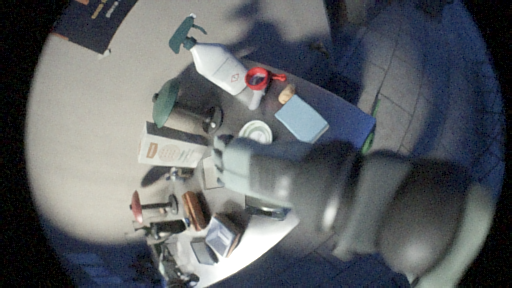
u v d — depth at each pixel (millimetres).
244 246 314
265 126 330
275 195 95
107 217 293
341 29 1164
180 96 397
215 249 302
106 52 130
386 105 879
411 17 607
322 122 252
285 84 347
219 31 345
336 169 62
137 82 258
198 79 410
